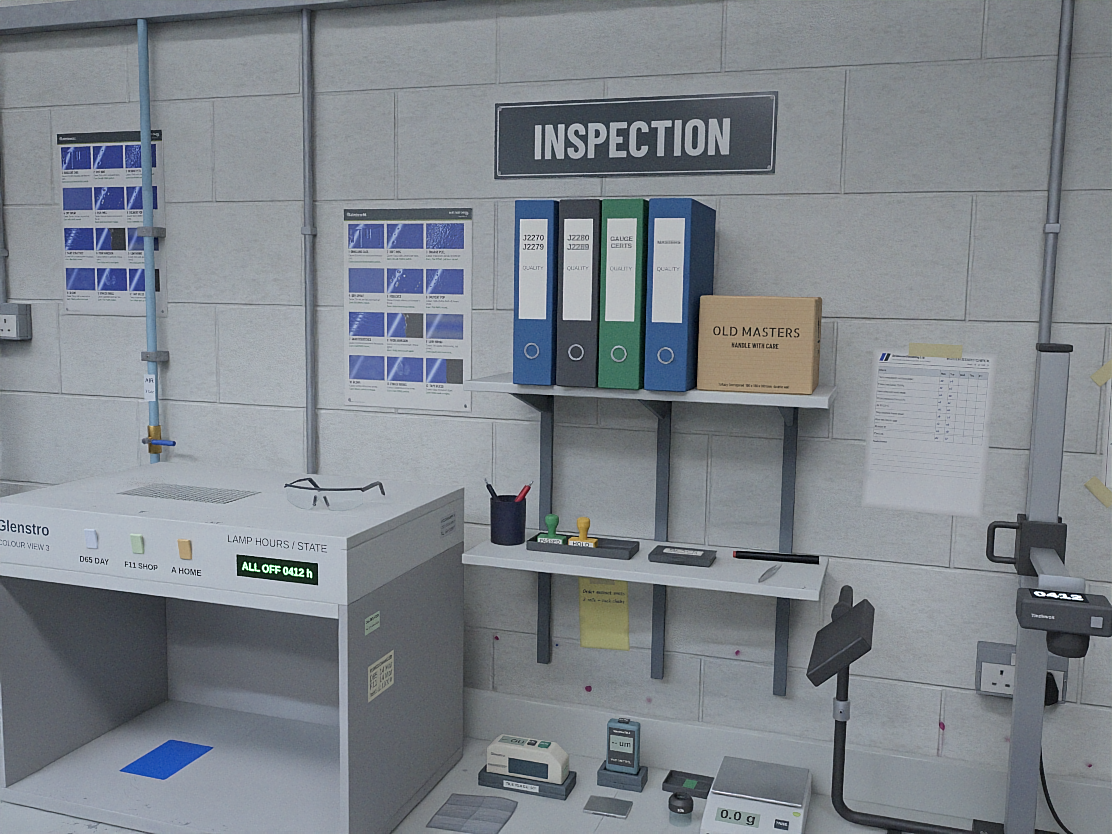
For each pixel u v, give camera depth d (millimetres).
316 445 2293
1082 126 1753
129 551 1737
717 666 2056
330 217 2222
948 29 1803
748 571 1821
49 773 1945
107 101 2372
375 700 1721
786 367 1707
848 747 1951
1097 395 1789
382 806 1767
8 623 1871
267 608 1662
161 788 1894
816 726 2006
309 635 2167
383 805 1770
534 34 2038
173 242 2356
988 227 1816
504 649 2200
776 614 1973
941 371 1864
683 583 1780
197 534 1689
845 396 1923
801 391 1704
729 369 1734
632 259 1727
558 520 1959
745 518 2007
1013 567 1862
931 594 1912
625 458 2070
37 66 2424
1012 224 1803
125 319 2420
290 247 2261
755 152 1925
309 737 2118
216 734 2125
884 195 1864
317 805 1841
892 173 1856
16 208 2487
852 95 1864
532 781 1953
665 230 1705
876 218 1873
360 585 1651
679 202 1693
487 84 2079
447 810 1886
